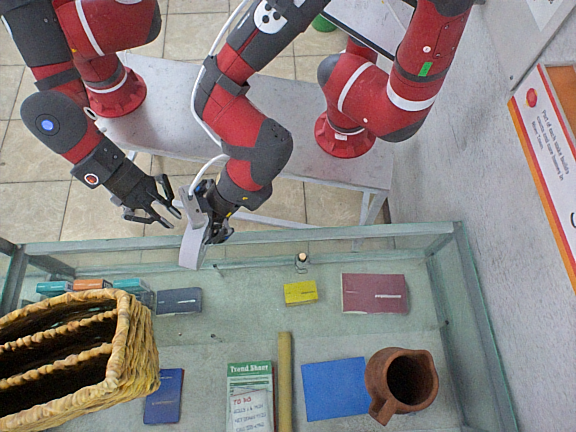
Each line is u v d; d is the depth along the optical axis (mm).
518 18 786
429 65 672
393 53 864
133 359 731
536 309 787
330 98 949
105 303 876
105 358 756
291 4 590
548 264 744
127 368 708
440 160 1217
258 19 602
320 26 2374
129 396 747
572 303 688
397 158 1666
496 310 937
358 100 890
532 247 789
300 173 1217
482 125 957
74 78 795
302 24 624
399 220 1681
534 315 795
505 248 884
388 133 888
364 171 1221
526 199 800
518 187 824
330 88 926
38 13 721
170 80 1369
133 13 962
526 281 814
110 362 670
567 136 599
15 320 821
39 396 822
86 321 779
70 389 848
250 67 642
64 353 885
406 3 754
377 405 782
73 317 912
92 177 714
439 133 1215
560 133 613
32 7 712
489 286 963
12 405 794
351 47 928
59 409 623
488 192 944
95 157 709
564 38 678
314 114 1311
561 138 611
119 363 670
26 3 702
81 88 809
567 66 659
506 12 825
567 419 720
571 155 592
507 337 897
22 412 622
